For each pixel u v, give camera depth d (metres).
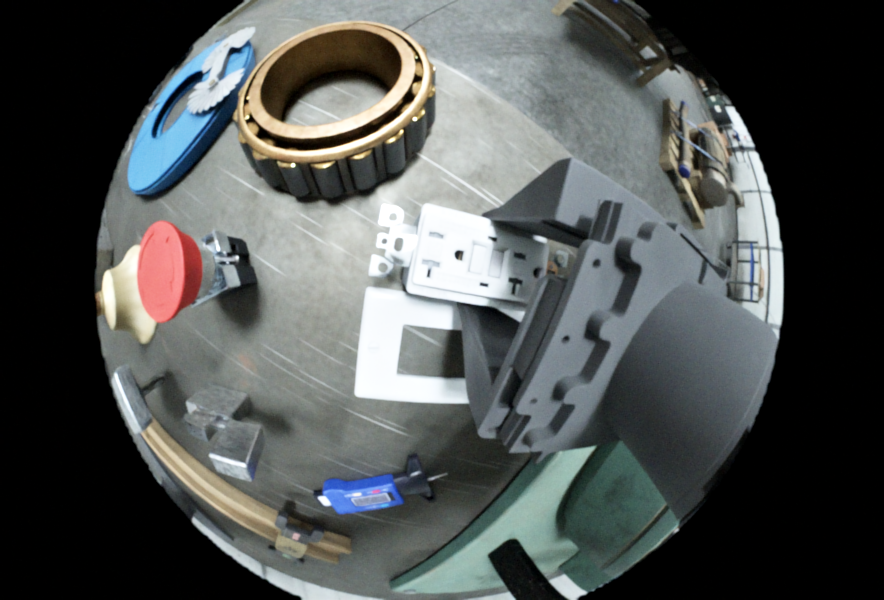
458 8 0.970
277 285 0.140
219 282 0.100
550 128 1.132
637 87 1.353
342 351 0.151
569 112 1.160
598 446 0.178
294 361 0.144
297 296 0.143
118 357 0.086
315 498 0.141
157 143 0.082
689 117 1.691
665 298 0.054
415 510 0.169
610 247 0.054
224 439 0.083
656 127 1.400
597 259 0.056
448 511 0.177
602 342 0.059
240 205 0.130
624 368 0.056
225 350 0.132
